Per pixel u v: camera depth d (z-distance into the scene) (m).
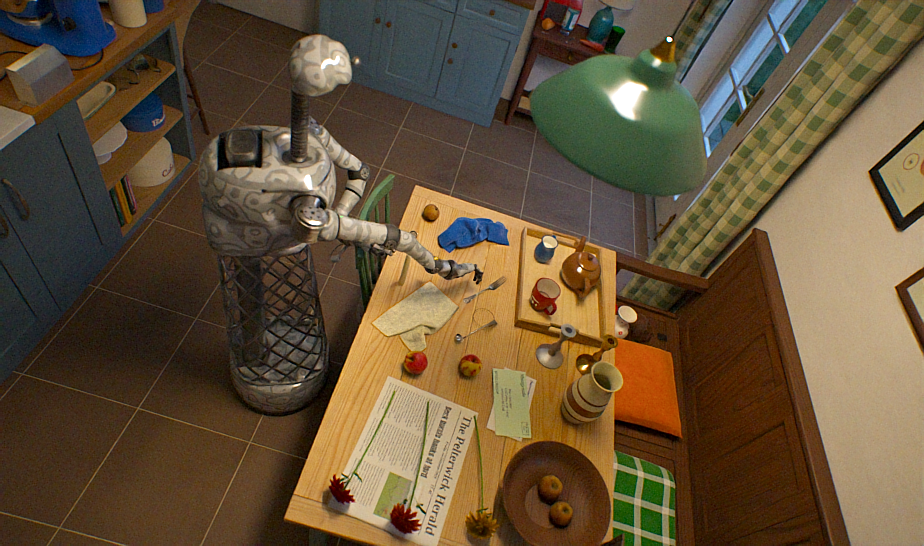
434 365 1.651
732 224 2.118
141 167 2.492
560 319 1.877
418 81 3.642
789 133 1.921
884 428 1.330
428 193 2.118
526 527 1.383
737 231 2.144
